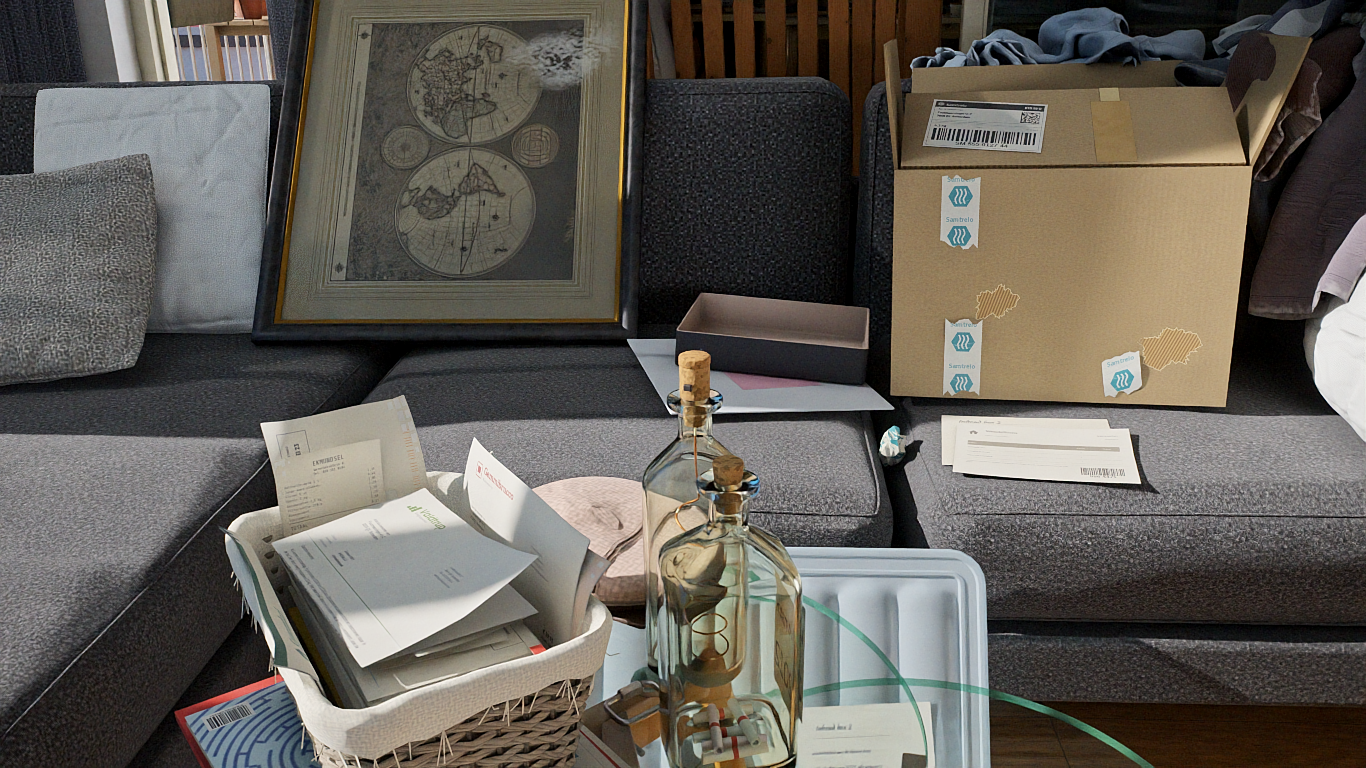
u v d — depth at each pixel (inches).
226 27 176.01
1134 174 55.39
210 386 64.11
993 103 60.14
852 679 49.24
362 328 70.81
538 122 74.98
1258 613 51.74
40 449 55.65
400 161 74.69
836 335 72.10
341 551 31.34
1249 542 49.93
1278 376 64.37
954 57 73.83
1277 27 66.58
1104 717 62.00
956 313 59.41
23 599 42.82
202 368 67.11
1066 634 52.61
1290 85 52.97
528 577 31.17
